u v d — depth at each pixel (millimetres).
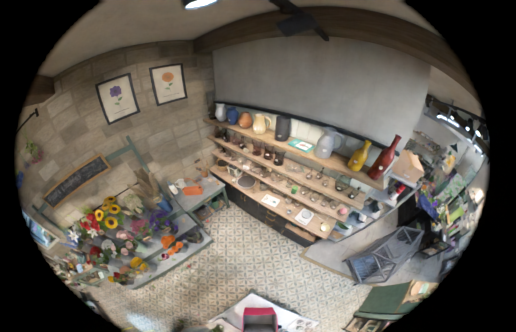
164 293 895
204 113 1691
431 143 2085
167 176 1693
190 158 1880
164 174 1641
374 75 520
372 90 594
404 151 804
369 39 310
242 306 633
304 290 1096
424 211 1063
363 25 227
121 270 734
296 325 349
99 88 579
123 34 299
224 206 2507
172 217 1687
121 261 907
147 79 925
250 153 1503
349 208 1151
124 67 664
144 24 308
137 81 858
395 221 1758
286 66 891
